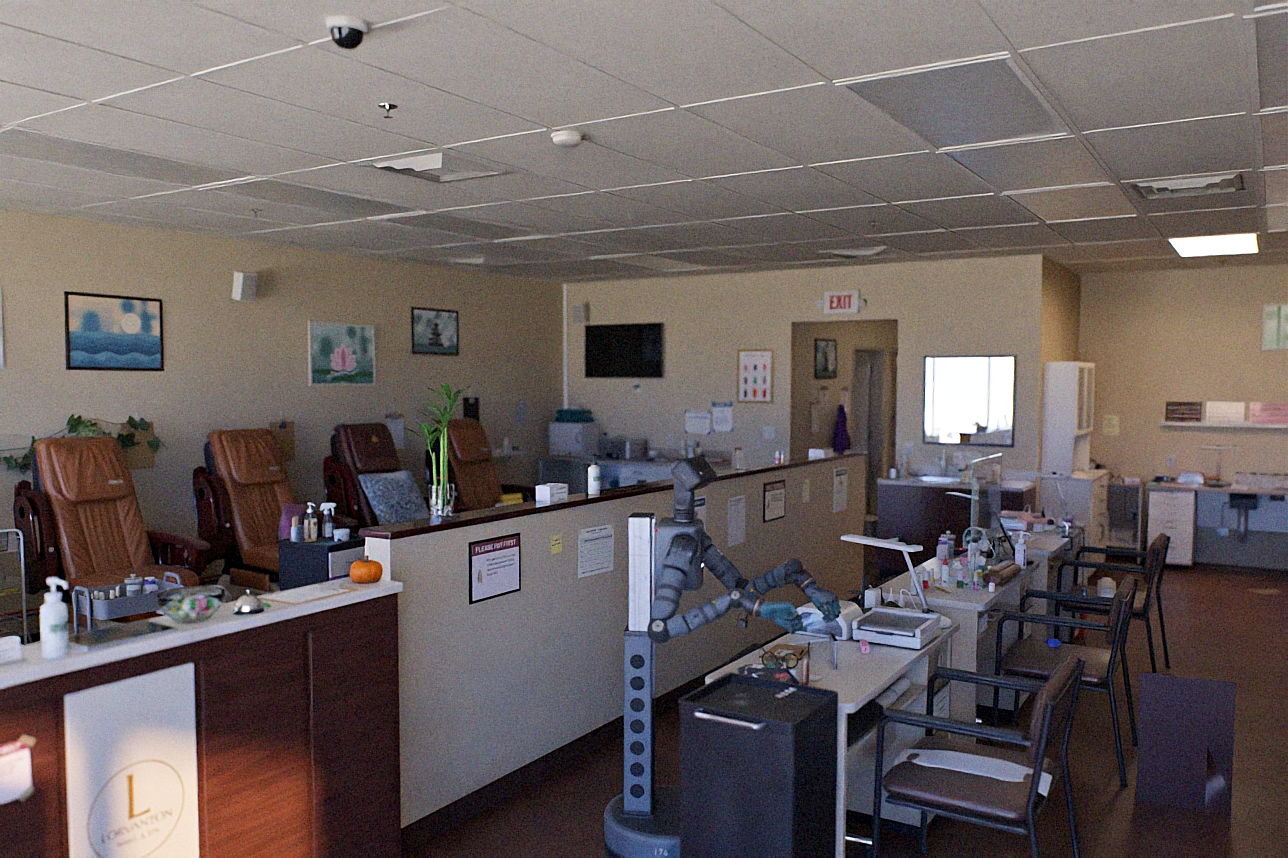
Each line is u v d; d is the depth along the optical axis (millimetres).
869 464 11882
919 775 3163
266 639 2832
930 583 4577
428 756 3675
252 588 6293
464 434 8522
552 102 3711
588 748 4539
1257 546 9120
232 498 6584
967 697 4295
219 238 7284
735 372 9758
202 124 4056
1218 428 9237
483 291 9716
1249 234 6996
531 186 5335
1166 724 3992
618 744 4671
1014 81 3441
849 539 3768
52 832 2337
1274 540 9047
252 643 2794
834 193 5528
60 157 4657
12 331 6115
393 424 8768
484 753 3939
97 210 6143
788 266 9072
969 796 3020
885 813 3775
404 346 8863
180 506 7096
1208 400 9269
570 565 4381
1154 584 8350
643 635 3359
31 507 5608
